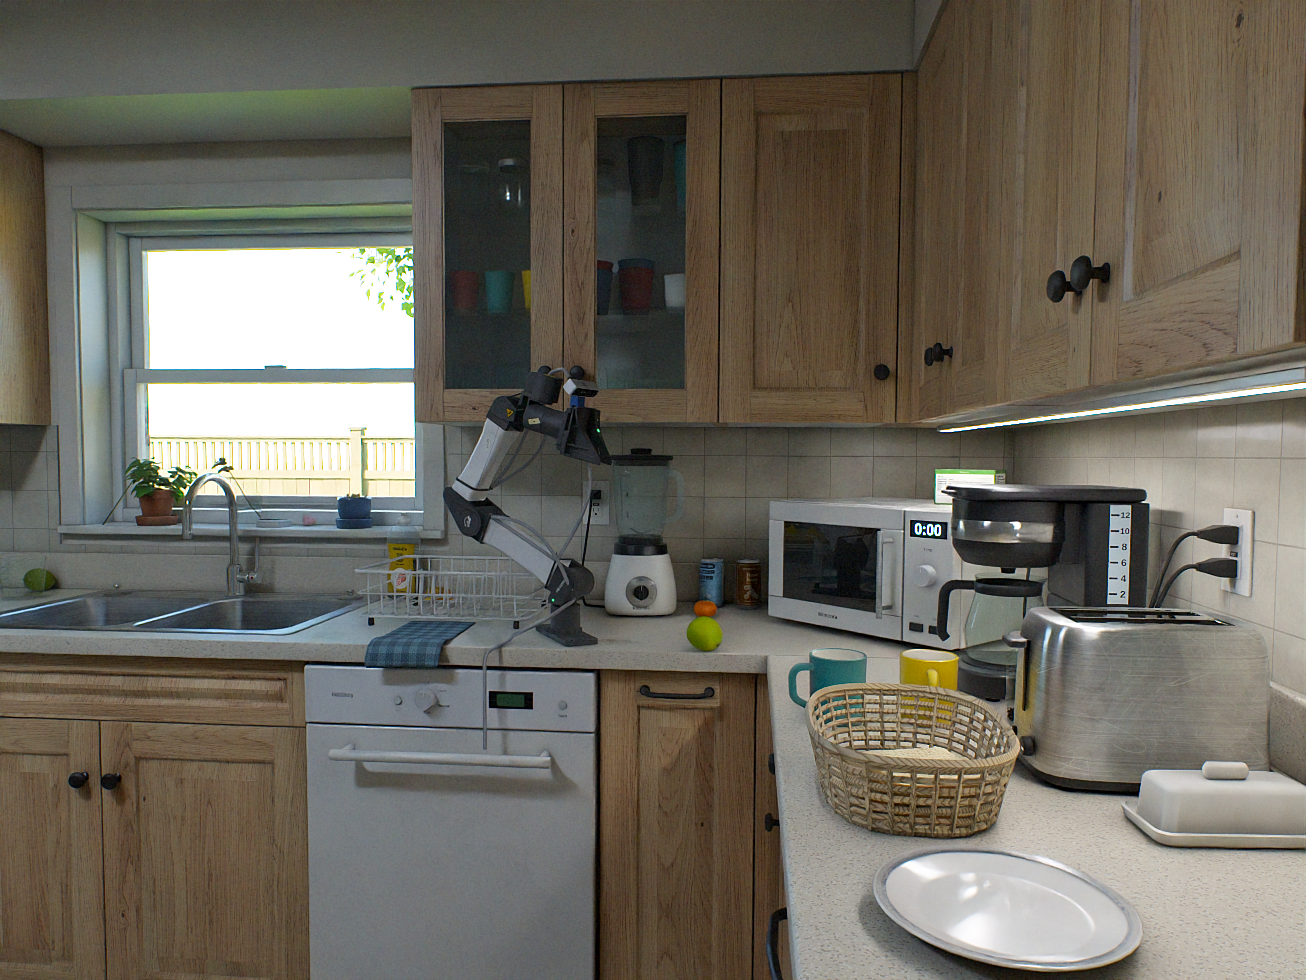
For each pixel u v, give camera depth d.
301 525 2.568
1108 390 1.008
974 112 1.458
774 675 1.580
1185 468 1.383
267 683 1.884
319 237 2.603
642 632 1.957
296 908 1.896
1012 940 0.702
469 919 1.841
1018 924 0.726
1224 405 1.272
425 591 2.355
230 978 1.923
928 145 1.867
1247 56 0.667
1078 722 1.027
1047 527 1.392
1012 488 1.388
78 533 2.510
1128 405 0.962
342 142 2.417
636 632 1.957
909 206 1.985
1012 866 0.819
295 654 1.836
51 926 1.953
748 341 2.031
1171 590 1.425
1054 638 1.046
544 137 2.050
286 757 1.881
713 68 1.998
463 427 2.418
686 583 2.370
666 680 1.798
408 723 1.828
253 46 2.092
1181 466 1.396
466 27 2.044
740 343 2.033
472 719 1.815
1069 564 1.456
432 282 2.091
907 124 1.977
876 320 2.002
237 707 1.886
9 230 2.384
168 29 2.109
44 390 2.508
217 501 2.632
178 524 2.578
